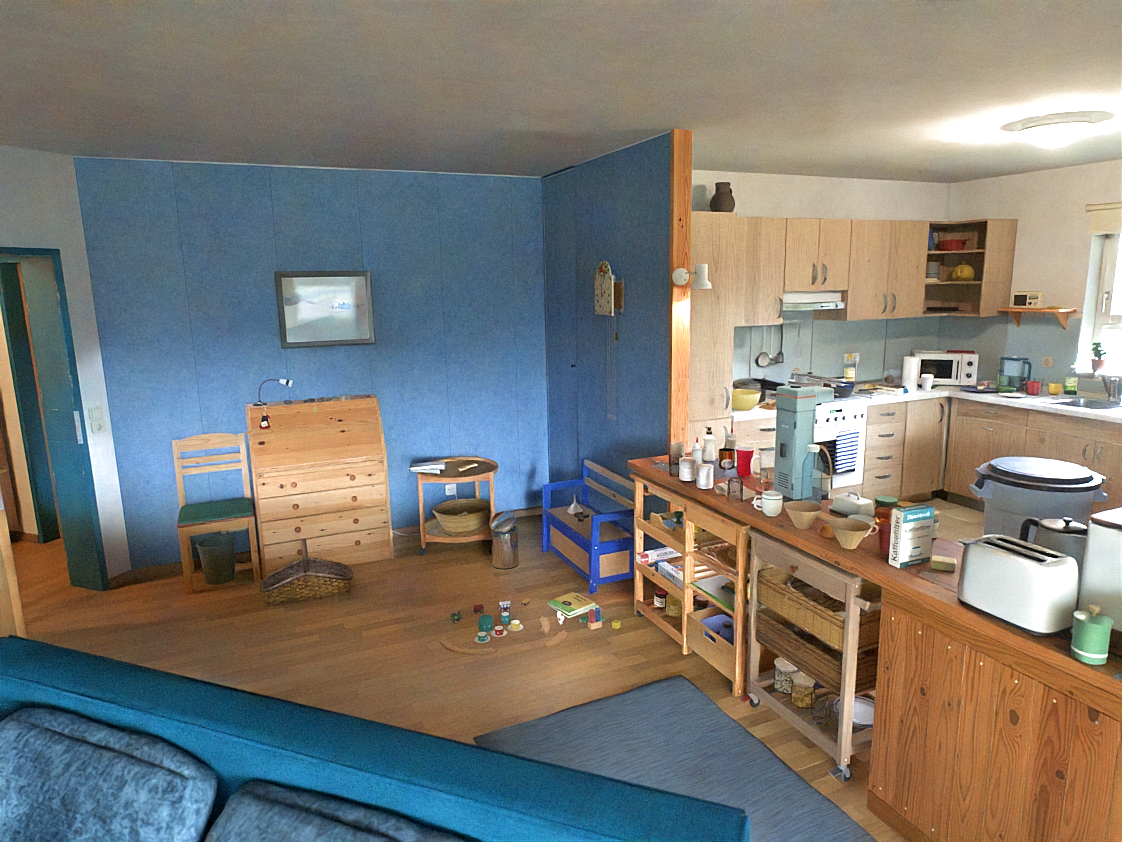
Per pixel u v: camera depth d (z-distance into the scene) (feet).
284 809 4.590
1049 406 15.800
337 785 4.717
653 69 8.414
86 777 4.990
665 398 12.806
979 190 18.933
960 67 8.566
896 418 17.559
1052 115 11.308
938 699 7.020
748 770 8.642
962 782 6.859
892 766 7.634
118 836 4.682
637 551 12.460
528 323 17.394
